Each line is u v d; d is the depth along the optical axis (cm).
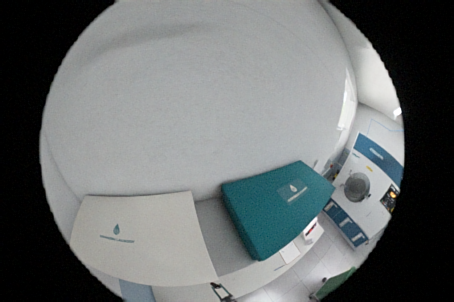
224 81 22.1
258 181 38.4
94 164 17.0
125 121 17.8
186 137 25.7
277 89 27.7
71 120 8.1
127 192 25.9
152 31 10.0
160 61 15.0
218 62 19.3
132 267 7.1
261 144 36.2
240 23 14.3
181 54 15.8
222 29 14.7
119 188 24.0
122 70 12.1
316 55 24.4
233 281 40.4
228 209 34.4
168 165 27.5
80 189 15.2
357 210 69.5
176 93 19.9
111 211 17.8
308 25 14.5
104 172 19.6
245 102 26.6
